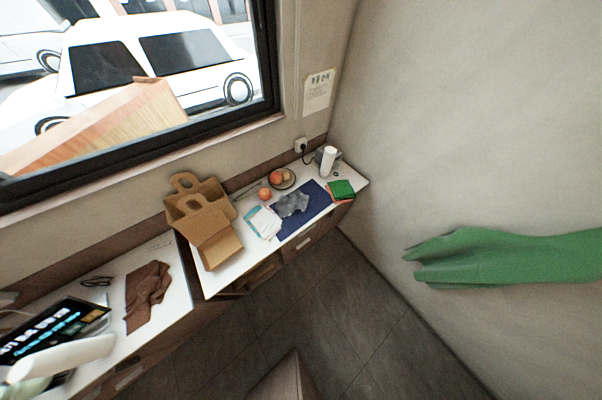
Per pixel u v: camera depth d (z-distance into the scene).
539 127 0.427
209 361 1.141
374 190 1.028
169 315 0.641
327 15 0.595
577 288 0.507
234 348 1.179
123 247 0.764
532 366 0.735
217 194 0.863
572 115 0.383
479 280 0.627
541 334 0.647
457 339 1.047
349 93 0.846
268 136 0.829
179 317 0.637
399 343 1.181
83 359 0.504
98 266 0.754
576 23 0.333
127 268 0.749
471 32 0.444
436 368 1.103
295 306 1.324
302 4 0.526
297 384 0.686
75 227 0.579
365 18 0.631
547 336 0.633
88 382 0.537
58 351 0.456
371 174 0.985
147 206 0.692
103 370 0.553
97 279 0.723
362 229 1.354
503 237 0.562
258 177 1.013
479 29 0.432
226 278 0.691
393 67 0.632
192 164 0.683
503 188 0.538
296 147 0.996
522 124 0.447
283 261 1.314
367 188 1.072
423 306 1.173
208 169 0.748
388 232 1.106
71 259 0.652
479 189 0.591
